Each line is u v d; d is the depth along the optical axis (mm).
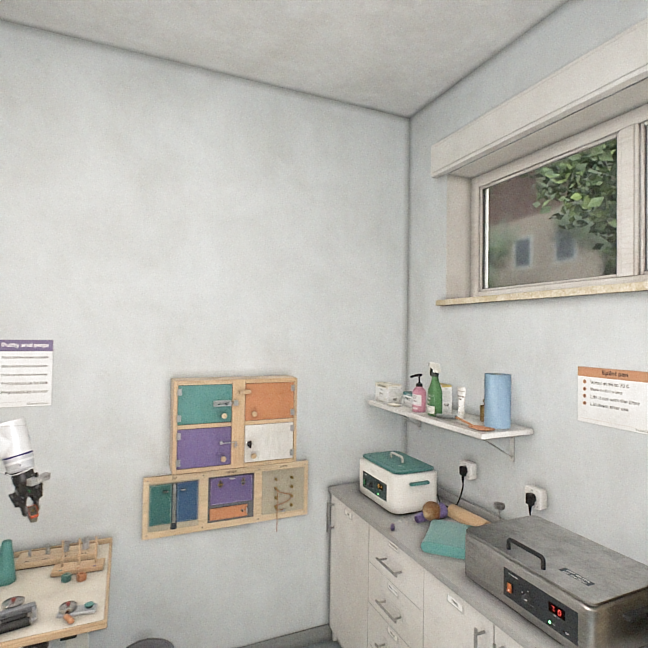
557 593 1316
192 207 2362
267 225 2524
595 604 1229
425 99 2672
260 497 2468
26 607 1611
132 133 2250
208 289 2390
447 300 2476
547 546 1554
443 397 2348
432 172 2600
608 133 1879
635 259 1768
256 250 2497
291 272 2577
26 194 2066
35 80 2086
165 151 2311
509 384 1983
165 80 2316
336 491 2549
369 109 2796
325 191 2669
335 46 2189
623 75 1604
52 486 2093
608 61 1654
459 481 2408
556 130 1986
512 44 2139
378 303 2805
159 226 2295
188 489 2308
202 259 2379
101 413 2179
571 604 1275
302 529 2585
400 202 2879
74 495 2129
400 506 2218
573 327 1815
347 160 2730
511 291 2334
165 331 2301
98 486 2170
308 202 2625
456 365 2450
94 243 2176
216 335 2403
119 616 2199
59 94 2124
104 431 2183
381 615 2114
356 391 2736
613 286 1634
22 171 2061
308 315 2616
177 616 2307
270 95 2540
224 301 2423
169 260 2313
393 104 2736
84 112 2165
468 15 1962
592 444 1731
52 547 2059
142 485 2248
